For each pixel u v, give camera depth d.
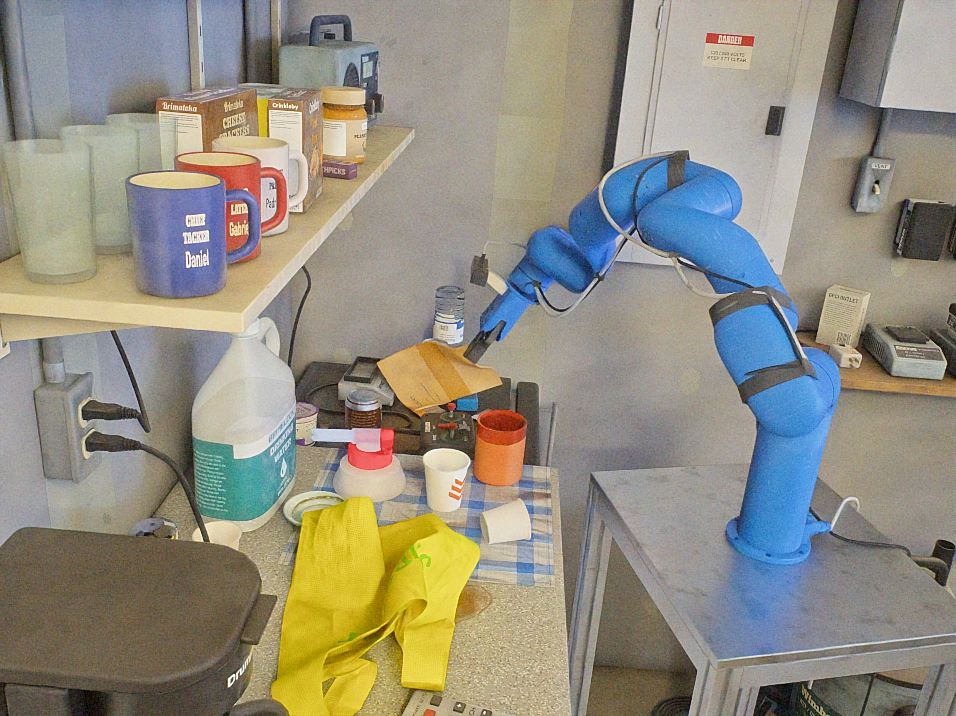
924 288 1.945
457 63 1.815
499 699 1.001
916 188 1.865
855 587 1.268
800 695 2.018
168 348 1.305
